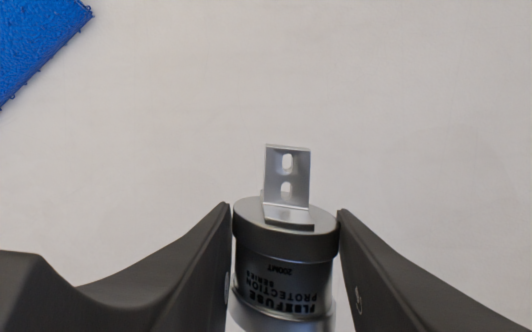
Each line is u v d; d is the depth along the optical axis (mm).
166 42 189
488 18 164
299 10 177
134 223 207
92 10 193
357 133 180
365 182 183
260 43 182
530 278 177
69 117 204
